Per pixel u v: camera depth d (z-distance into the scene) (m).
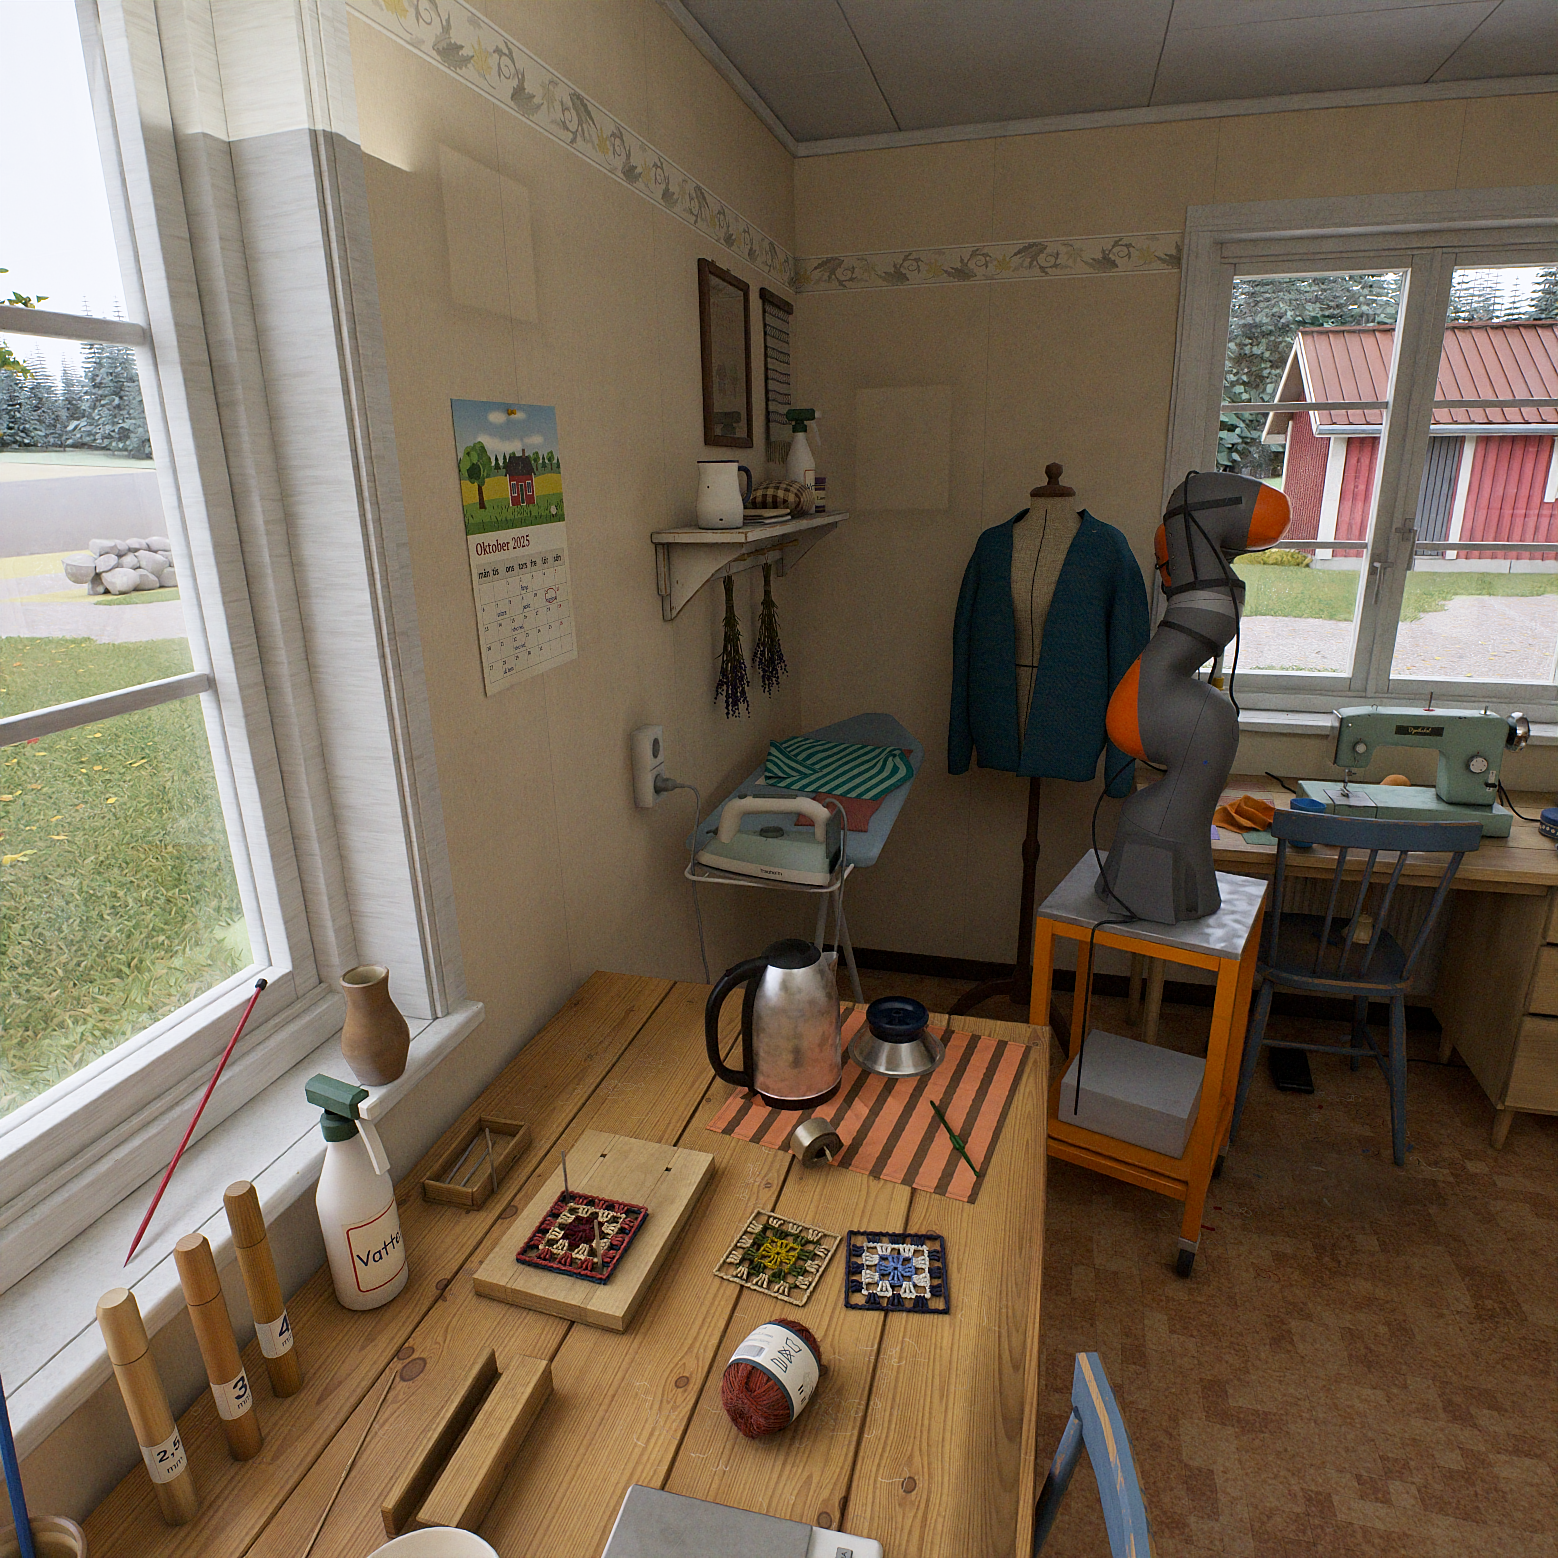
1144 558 2.604
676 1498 0.761
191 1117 1.002
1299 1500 1.497
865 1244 1.042
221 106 0.948
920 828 3.010
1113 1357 1.763
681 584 1.857
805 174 2.544
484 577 1.285
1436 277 2.328
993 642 2.428
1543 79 2.061
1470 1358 1.728
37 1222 0.842
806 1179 1.149
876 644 2.875
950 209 2.478
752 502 2.172
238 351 0.995
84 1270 0.843
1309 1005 2.831
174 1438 0.748
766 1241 1.049
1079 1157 2.001
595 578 1.603
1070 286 2.457
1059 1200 2.157
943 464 2.672
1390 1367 1.719
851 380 2.671
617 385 1.632
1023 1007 2.943
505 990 1.411
